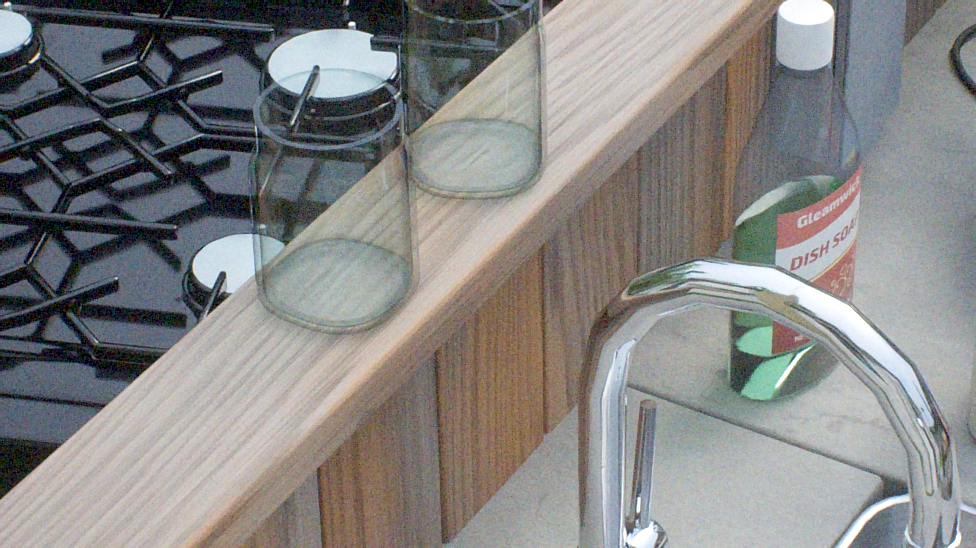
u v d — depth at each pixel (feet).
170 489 3.960
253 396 4.125
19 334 5.991
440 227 4.462
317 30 6.864
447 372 4.779
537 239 4.535
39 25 7.009
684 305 4.199
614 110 4.728
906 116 6.066
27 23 6.909
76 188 6.252
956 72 6.206
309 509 4.493
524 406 5.088
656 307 4.227
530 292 4.972
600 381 4.370
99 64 6.857
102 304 6.072
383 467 4.675
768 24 5.566
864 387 5.319
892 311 5.508
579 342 5.217
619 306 4.276
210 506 3.929
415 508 4.823
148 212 6.348
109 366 5.780
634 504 4.692
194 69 6.832
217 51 6.897
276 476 4.015
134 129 6.623
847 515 5.026
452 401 4.828
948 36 6.327
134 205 6.371
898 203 5.804
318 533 4.543
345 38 6.831
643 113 4.752
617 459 4.471
